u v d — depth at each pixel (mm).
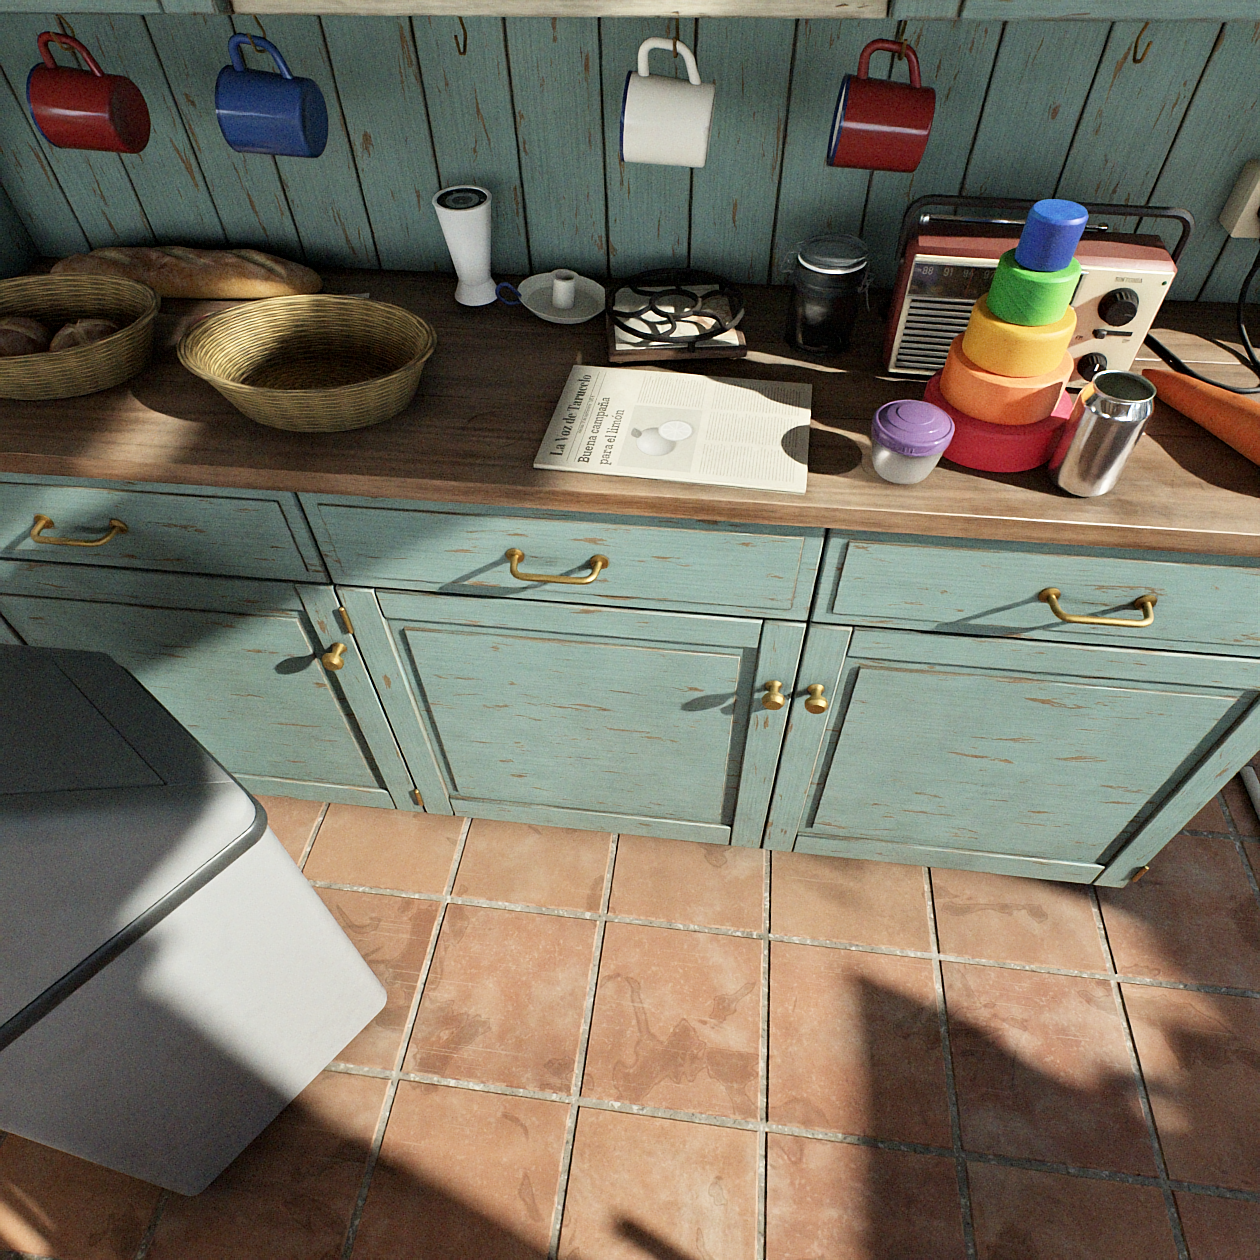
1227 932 1426
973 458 872
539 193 1108
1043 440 850
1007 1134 1236
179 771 876
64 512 1020
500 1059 1319
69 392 1003
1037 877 1390
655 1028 1344
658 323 1048
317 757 1405
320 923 1101
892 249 1104
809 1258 1144
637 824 1431
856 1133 1241
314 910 1078
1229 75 919
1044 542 847
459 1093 1288
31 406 1003
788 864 1526
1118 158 992
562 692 1176
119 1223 1188
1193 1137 1228
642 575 973
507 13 725
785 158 1039
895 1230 1162
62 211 1214
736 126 1019
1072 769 1157
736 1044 1326
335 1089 1296
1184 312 1088
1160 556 858
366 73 1028
